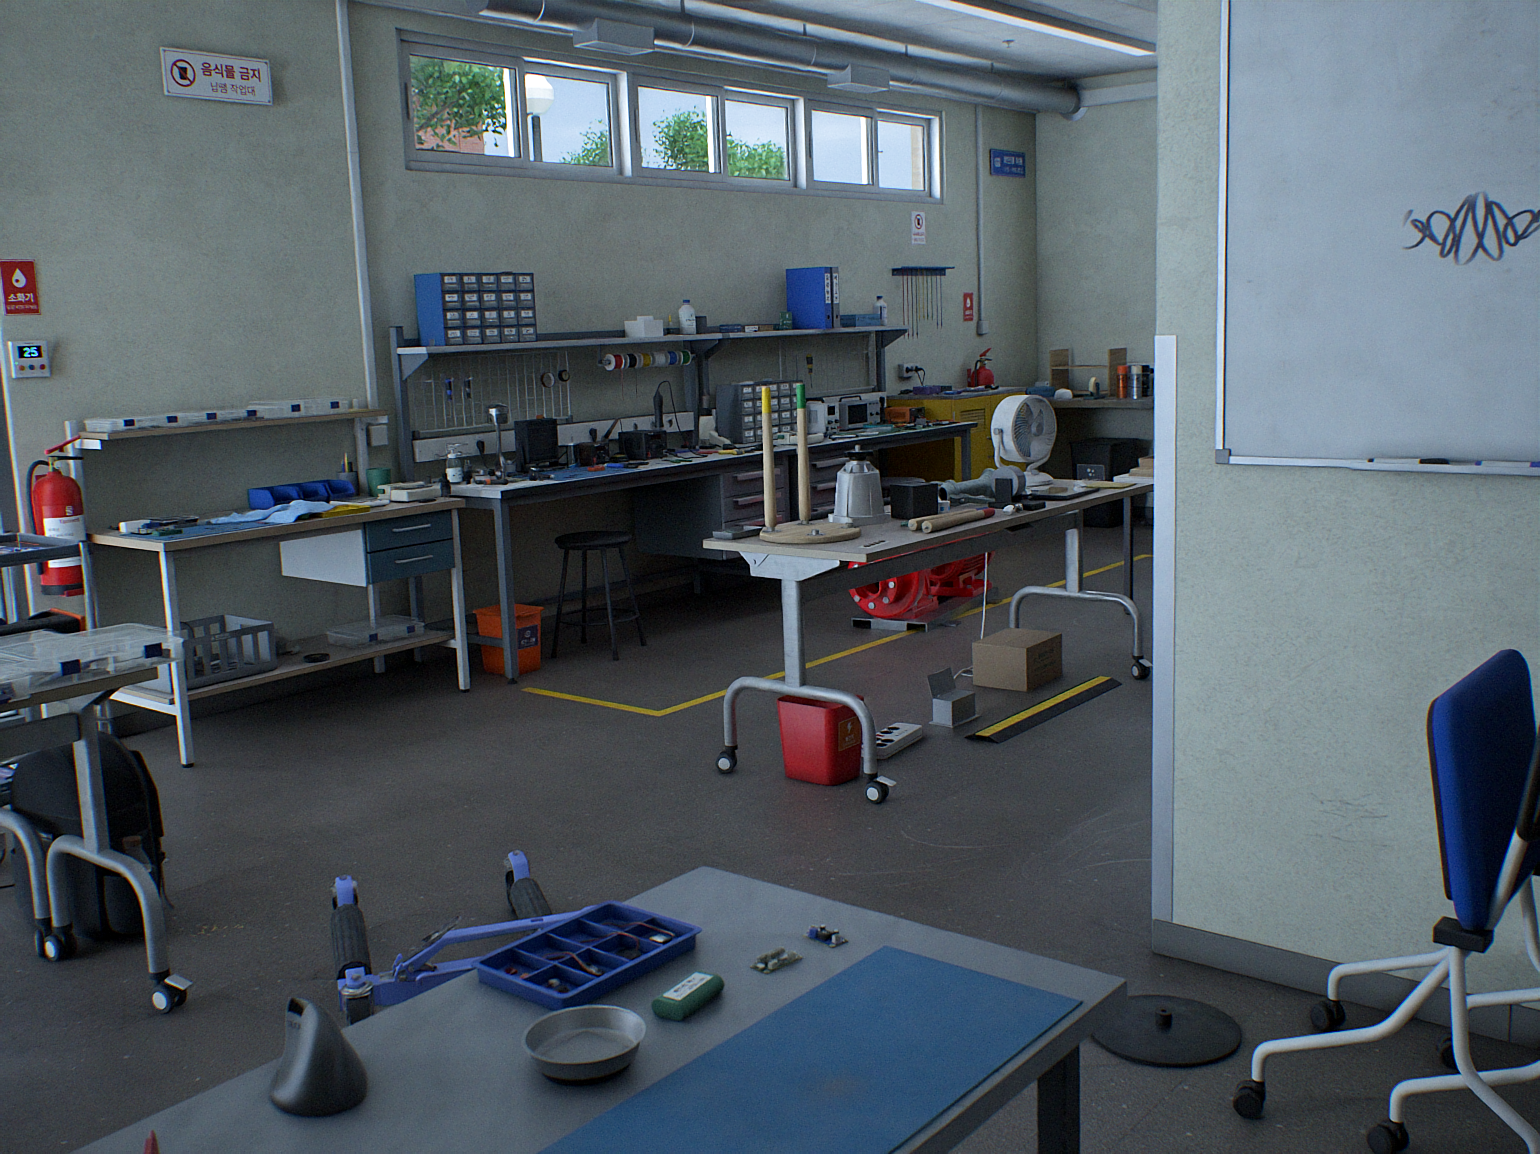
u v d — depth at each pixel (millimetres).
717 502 6703
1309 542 2855
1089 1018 1383
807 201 7999
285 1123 1236
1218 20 2817
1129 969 3114
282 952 3357
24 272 4869
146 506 5255
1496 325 2578
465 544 6372
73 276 4997
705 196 7374
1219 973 3080
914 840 3923
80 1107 2708
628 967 1466
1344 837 2898
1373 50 2638
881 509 4691
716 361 7529
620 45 6395
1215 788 3052
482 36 6240
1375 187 2670
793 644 4333
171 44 5200
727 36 6903
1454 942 2263
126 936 3480
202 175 5325
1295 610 2892
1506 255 2552
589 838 4030
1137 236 9462
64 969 3309
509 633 5770
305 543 5523
